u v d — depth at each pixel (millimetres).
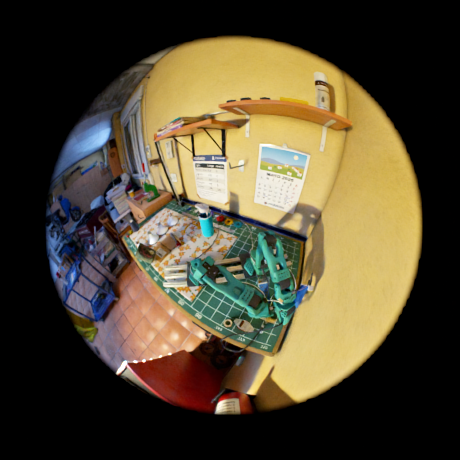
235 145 531
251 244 653
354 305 99
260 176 580
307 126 303
